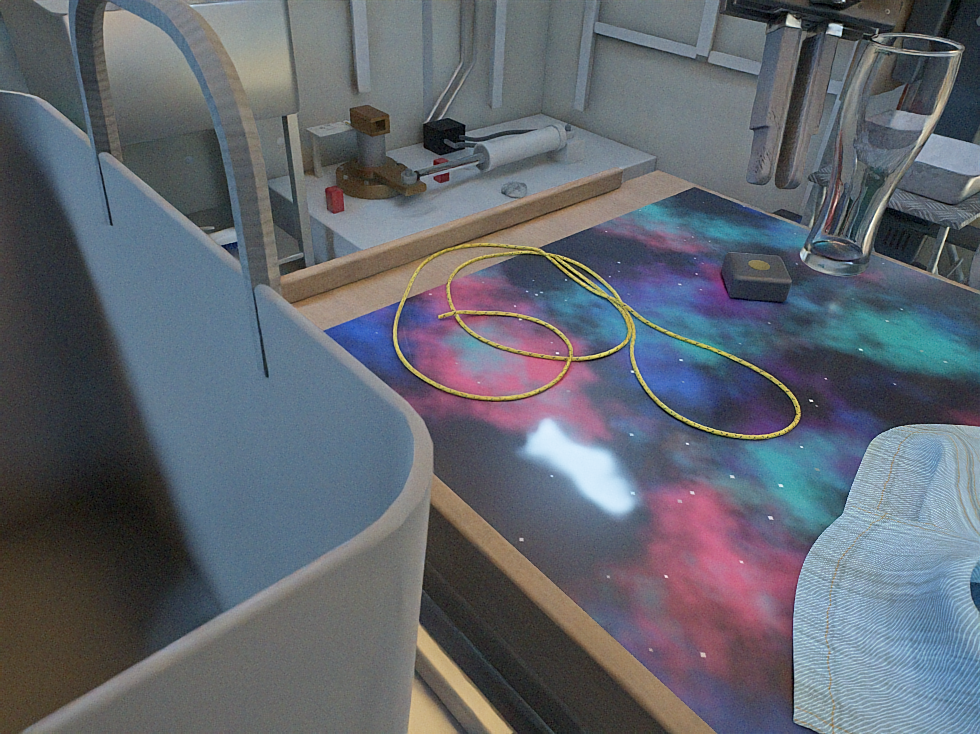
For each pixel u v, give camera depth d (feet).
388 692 0.558
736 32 7.651
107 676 1.174
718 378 1.729
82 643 1.219
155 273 0.887
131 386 1.214
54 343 1.273
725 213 2.496
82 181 1.001
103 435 1.389
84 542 1.383
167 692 0.376
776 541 1.333
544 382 1.688
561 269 2.120
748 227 2.412
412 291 2.007
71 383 1.319
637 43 8.435
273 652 0.421
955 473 1.375
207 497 1.069
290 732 0.482
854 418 1.629
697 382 1.713
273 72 5.694
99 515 1.437
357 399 0.576
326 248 7.229
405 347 1.779
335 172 8.092
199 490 1.093
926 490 1.440
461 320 1.871
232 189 0.626
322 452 0.670
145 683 0.361
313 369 0.623
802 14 1.899
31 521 1.391
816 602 1.219
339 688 0.496
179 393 0.993
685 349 1.822
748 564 1.288
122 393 1.291
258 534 0.926
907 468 1.487
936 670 1.073
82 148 0.943
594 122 9.495
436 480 1.201
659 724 0.897
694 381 1.715
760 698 1.090
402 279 2.058
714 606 1.215
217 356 0.813
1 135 1.090
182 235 0.765
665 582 1.249
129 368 1.179
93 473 1.427
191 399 0.957
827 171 5.410
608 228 2.367
